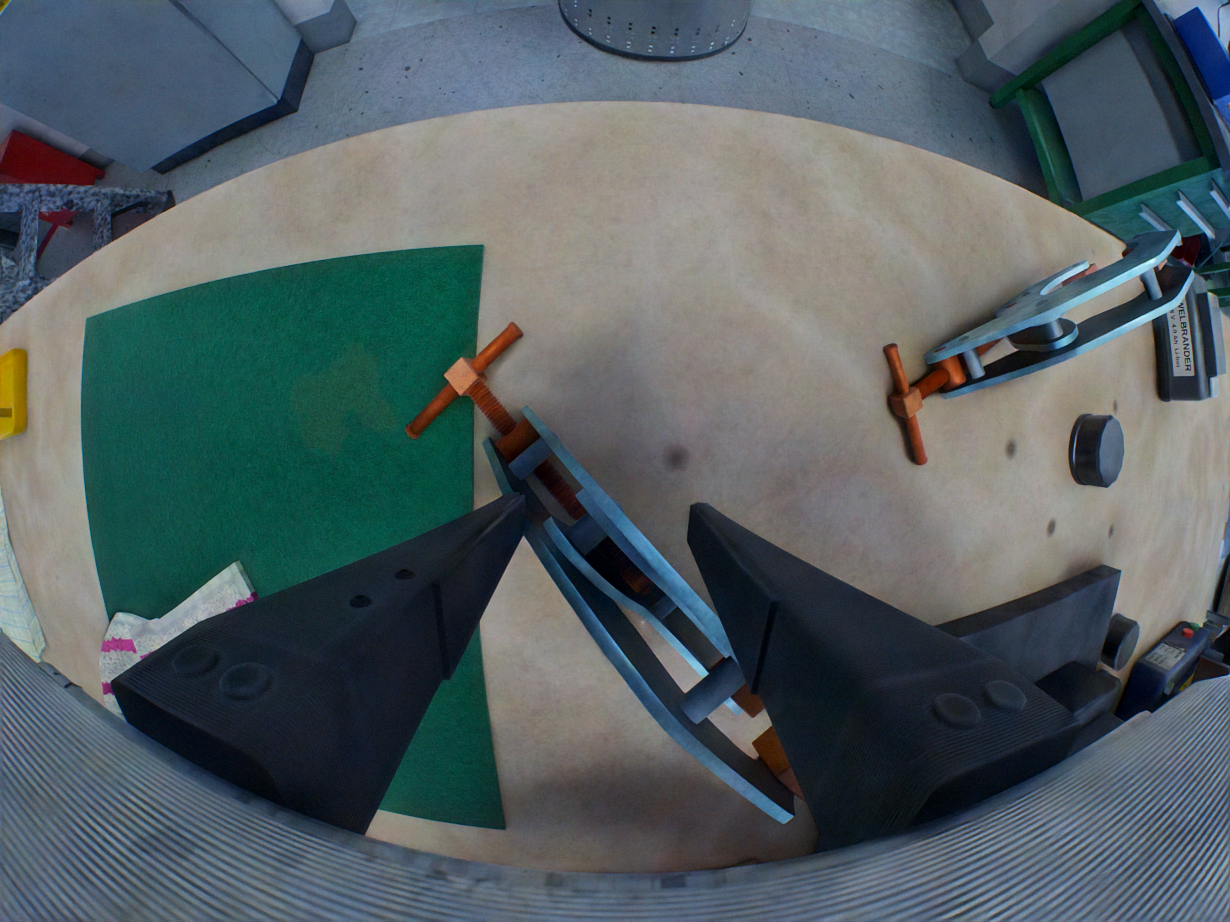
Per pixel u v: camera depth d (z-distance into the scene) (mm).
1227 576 1465
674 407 176
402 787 183
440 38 869
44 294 132
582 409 173
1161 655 214
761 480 181
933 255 177
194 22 349
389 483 168
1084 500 200
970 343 150
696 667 158
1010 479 192
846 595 51
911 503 188
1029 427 190
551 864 198
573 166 163
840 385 179
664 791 195
